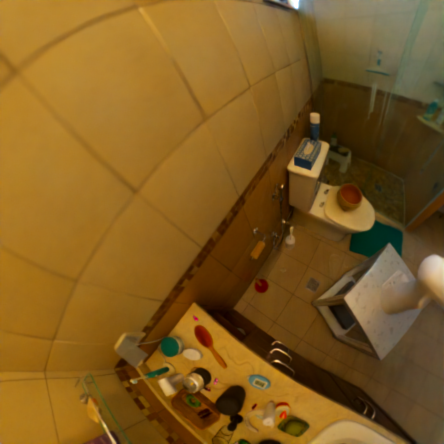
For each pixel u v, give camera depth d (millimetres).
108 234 291
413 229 746
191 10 135
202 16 159
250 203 712
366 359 599
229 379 458
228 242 706
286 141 761
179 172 366
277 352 713
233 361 496
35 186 145
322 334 938
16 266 137
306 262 1299
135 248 358
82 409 167
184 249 500
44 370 180
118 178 264
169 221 410
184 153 351
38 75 65
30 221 152
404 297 245
